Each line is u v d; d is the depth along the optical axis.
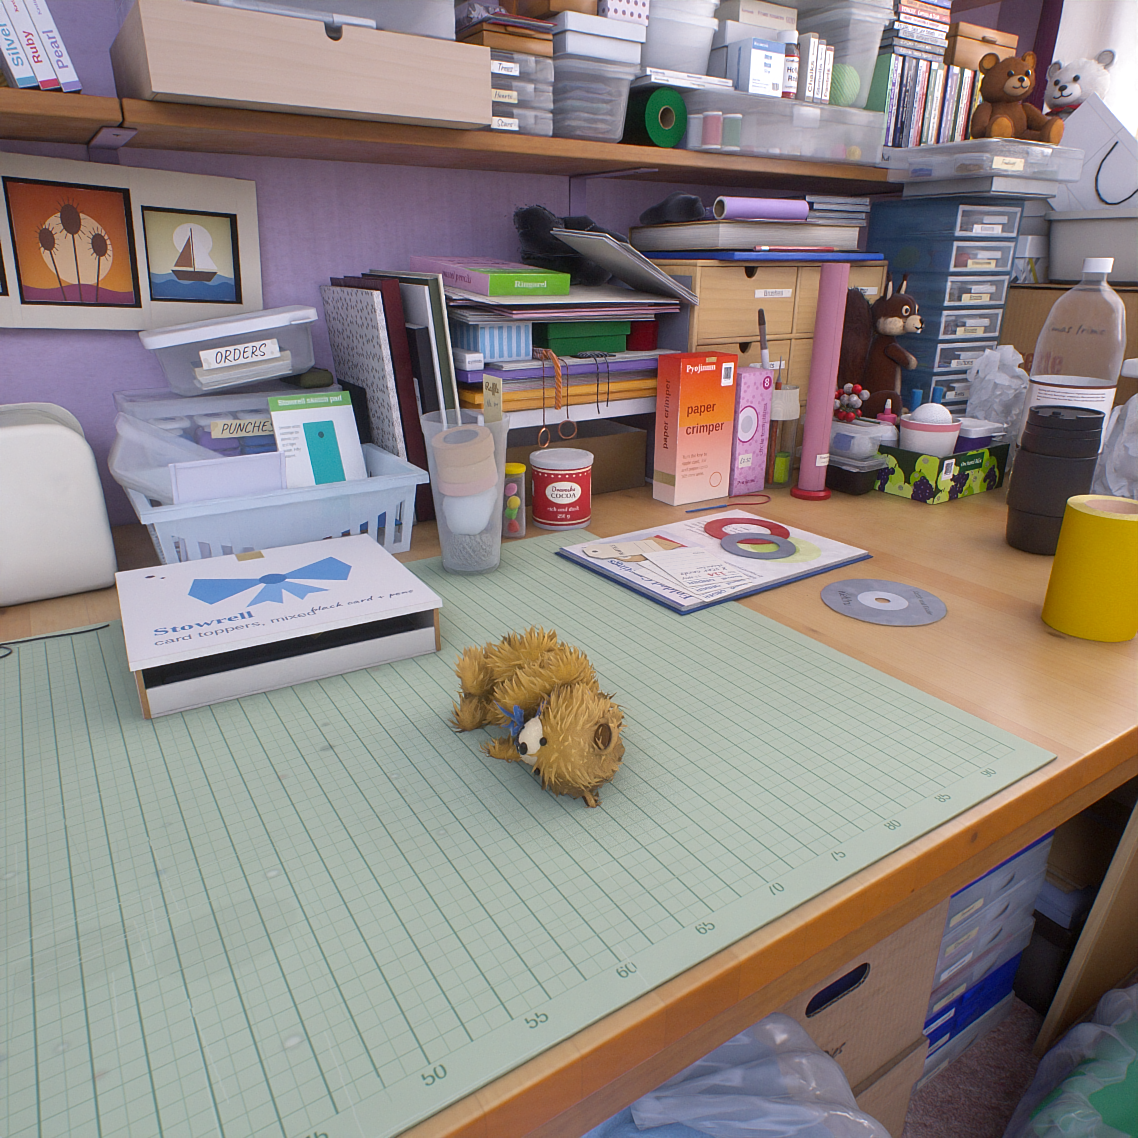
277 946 0.408
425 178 1.133
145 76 0.735
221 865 0.462
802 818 0.504
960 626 0.775
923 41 1.258
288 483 0.976
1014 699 0.647
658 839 0.485
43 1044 0.357
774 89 1.113
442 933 0.417
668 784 0.535
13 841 0.480
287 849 0.475
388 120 0.869
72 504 0.802
